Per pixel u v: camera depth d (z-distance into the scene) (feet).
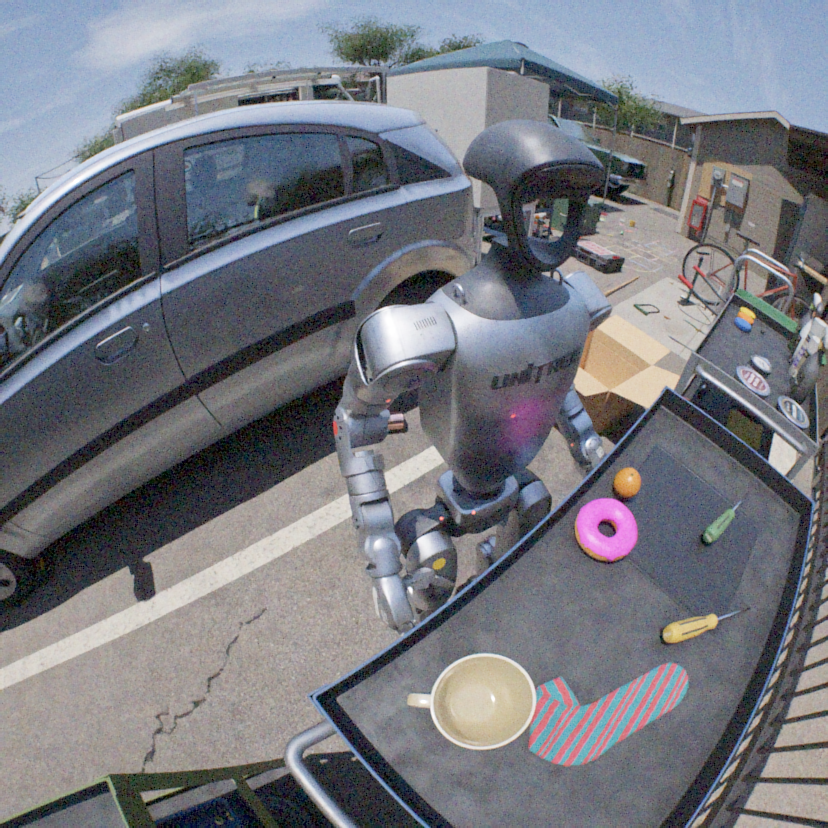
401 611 1.599
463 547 4.484
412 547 2.101
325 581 4.121
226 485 5.065
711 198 14.886
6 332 2.882
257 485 5.095
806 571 3.495
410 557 2.110
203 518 4.632
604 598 1.484
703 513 1.763
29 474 2.603
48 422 2.617
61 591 3.358
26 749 1.489
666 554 1.609
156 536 4.334
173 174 2.696
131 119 10.925
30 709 1.903
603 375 6.638
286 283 3.925
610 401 5.285
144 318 3.013
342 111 3.555
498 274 1.229
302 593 3.990
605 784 0.841
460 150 6.213
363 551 1.695
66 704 2.201
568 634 1.378
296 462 5.422
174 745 2.346
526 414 1.446
